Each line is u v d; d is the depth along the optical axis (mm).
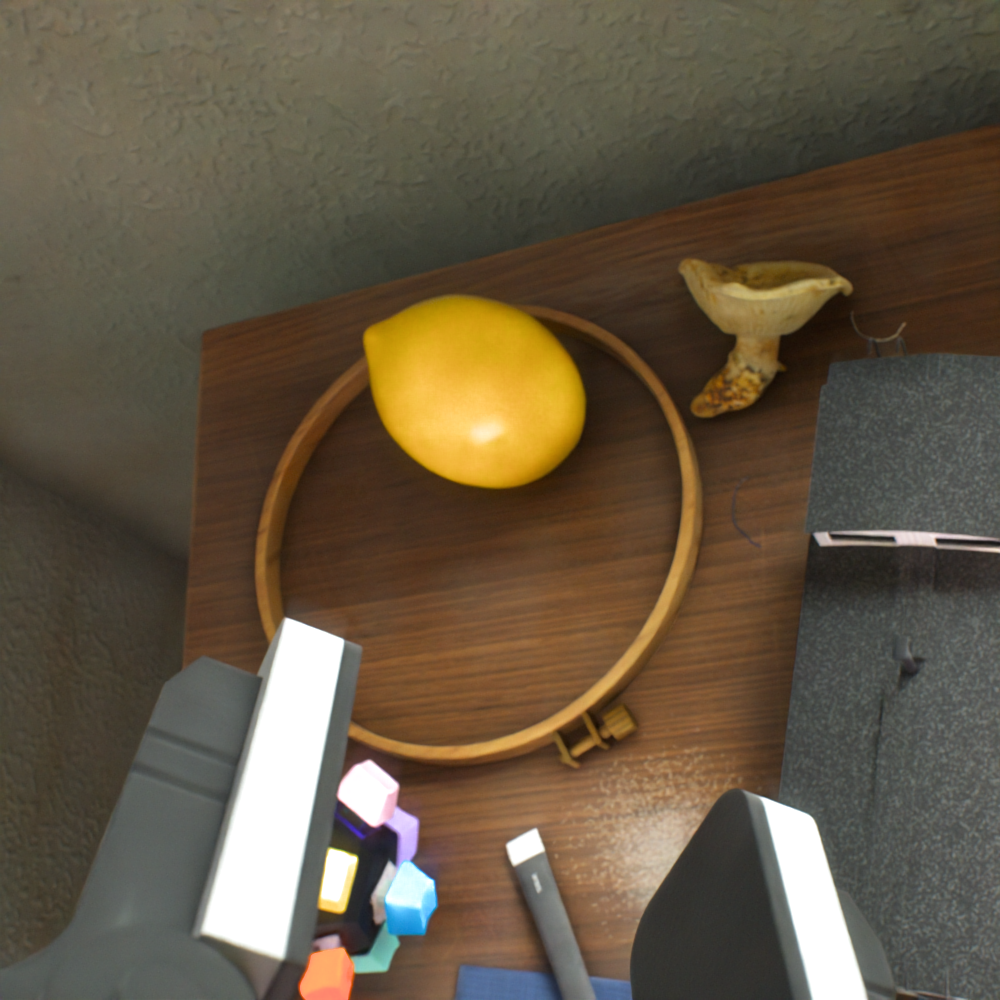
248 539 555
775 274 492
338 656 108
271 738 96
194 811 93
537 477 489
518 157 592
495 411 461
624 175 606
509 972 451
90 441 835
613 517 494
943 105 568
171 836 90
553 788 468
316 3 505
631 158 595
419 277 567
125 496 912
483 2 507
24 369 751
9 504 856
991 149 485
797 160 599
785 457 476
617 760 463
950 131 584
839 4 513
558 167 599
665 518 486
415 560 521
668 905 123
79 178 597
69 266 659
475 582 507
